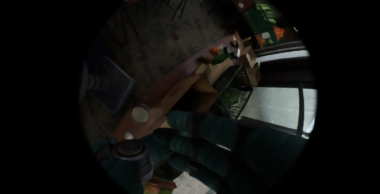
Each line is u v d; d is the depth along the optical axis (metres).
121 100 0.724
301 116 0.247
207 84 0.242
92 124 0.592
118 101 0.702
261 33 1.220
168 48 1.198
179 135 0.103
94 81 0.342
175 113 0.092
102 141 0.176
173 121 0.088
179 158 0.094
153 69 1.128
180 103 0.447
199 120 0.079
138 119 0.271
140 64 1.015
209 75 0.604
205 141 0.090
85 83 0.194
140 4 0.710
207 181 0.060
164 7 0.980
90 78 0.286
